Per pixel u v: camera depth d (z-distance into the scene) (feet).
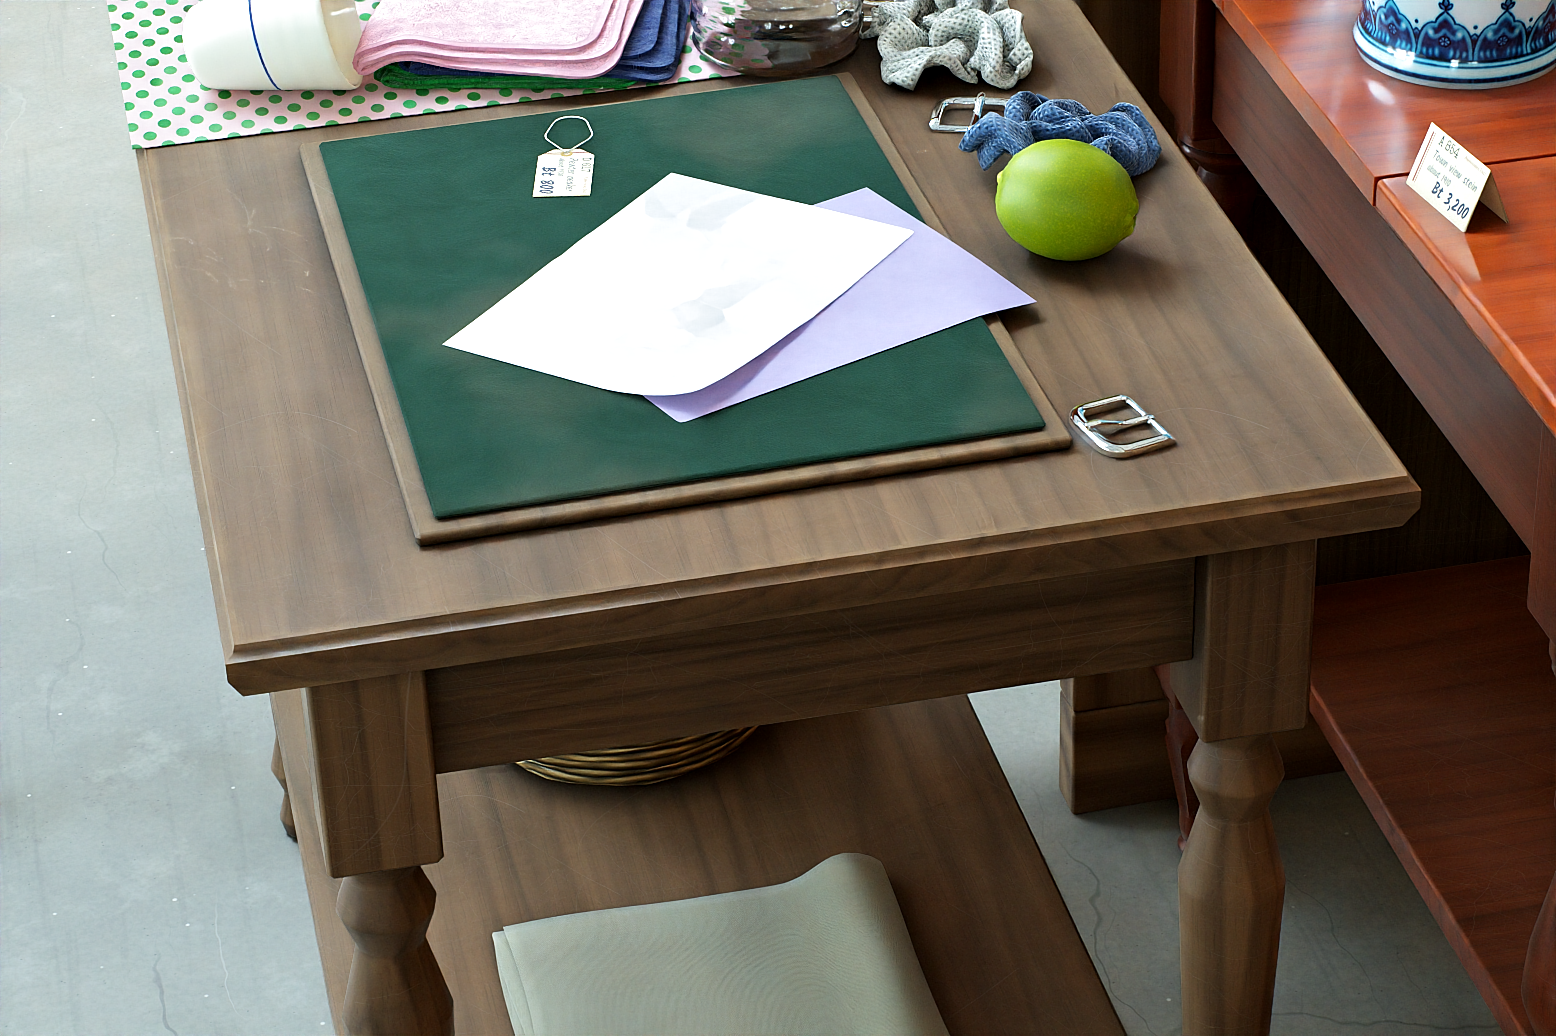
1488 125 6.601
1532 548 6.277
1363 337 8.641
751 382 5.977
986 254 6.396
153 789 9.342
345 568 5.622
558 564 5.612
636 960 7.617
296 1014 8.582
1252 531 5.719
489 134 6.767
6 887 9.022
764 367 6.016
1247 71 7.556
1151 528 5.678
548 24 7.031
